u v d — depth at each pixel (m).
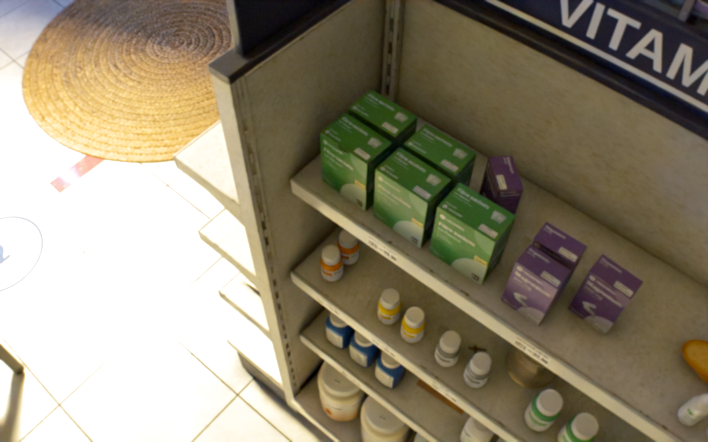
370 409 1.522
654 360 0.896
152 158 2.451
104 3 3.085
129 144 2.492
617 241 1.026
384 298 1.167
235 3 0.774
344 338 1.450
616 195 0.989
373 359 1.455
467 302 0.954
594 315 0.909
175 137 2.522
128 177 2.399
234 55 0.846
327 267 1.234
